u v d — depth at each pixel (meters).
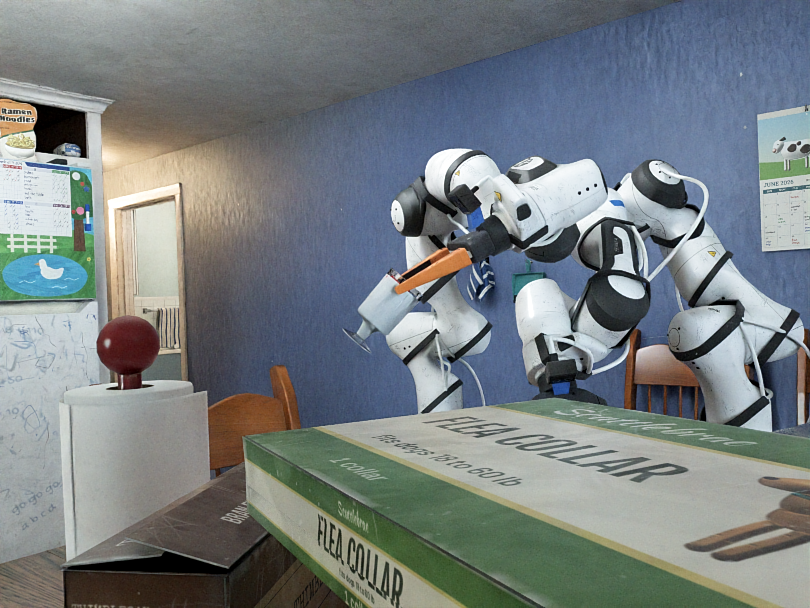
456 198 1.076
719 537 0.125
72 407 0.630
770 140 2.247
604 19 2.570
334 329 3.562
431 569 0.127
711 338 1.242
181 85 3.150
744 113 2.305
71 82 3.054
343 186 3.497
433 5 2.393
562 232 1.184
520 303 1.191
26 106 2.902
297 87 3.241
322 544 0.178
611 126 2.598
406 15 2.468
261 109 3.582
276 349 3.858
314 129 3.622
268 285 3.889
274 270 3.853
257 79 3.106
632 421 0.241
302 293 3.711
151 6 2.319
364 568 0.153
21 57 2.736
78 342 2.944
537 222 1.067
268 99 3.413
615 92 2.585
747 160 2.303
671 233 1.415
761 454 0.187
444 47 2.796
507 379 2.912
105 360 0.663
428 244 1.610
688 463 0.180
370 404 3.414
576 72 2.682
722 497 0.149
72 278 2.932
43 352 2.836
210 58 2.823
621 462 0.183
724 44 2.340
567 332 1.138
